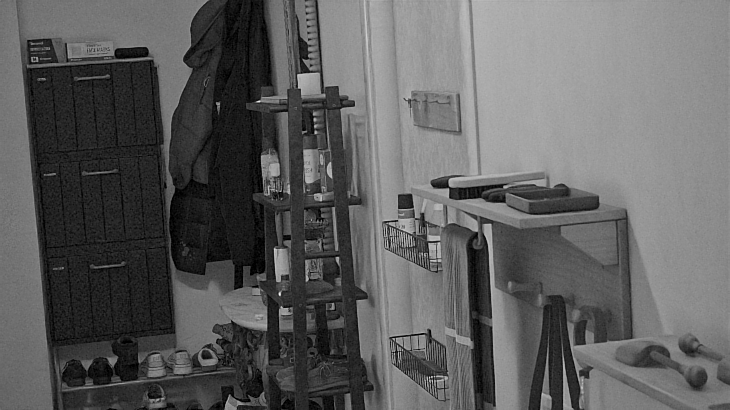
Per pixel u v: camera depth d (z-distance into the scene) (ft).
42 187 19.212
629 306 7.849
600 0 7.893
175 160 19.371
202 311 20.490
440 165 11.966
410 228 12.515
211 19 19.340
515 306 9.761
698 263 7.013
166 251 19.693
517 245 9.429
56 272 19.362
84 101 19.239
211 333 20.551
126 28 19.861
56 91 19.139
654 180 7.420
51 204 19.262
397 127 13.139
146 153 19.505
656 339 6.772
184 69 20.106
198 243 19.727
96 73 19.243
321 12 15.027
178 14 20.014
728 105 6.573
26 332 19.212
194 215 19.726
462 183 8.704
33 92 19.068
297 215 13.124
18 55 18.850
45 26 19.597
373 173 13.231
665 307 7.427
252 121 18.160
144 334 19.731
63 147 19.230
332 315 14.984
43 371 19.315
